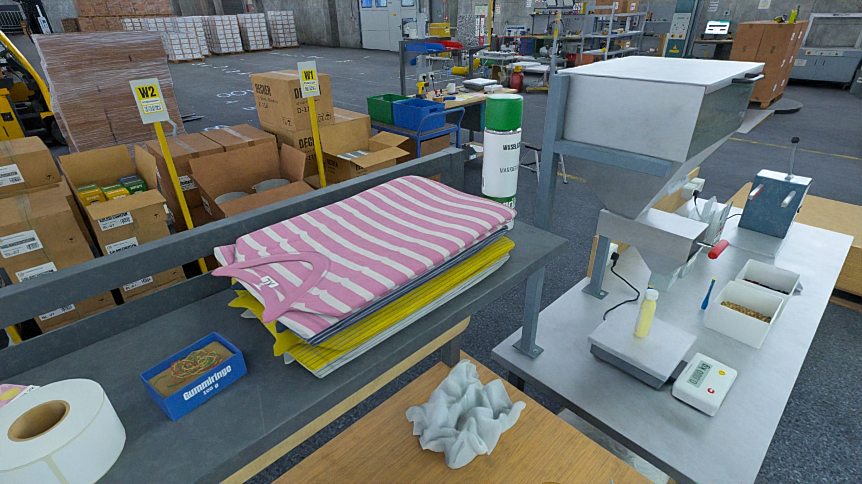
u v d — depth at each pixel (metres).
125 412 0.473
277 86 3.405
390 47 20.140
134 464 0.418
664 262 1.213
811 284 1.776
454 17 16.725
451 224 0.648
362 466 0.993
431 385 1.200
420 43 4.696
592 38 12.833
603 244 1.638
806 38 9.566
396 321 0.548
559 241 0.788
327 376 0.512
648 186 1.085
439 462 0.997
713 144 1.058
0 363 0.511
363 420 1.104
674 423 1.210
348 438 1.058
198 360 0.502
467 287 0.652
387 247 0.599
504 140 0.734
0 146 2.545
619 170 1.104
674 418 1.225
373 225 0.665
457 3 16.591
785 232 2.070
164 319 0.615
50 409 0.415
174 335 0.584
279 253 0.599
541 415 1.104
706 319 1.554
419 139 3.798
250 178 3.202
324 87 3.534
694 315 1.621
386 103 4.126
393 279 0.519
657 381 1.293
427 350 0.759
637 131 0.993
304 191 2.932
